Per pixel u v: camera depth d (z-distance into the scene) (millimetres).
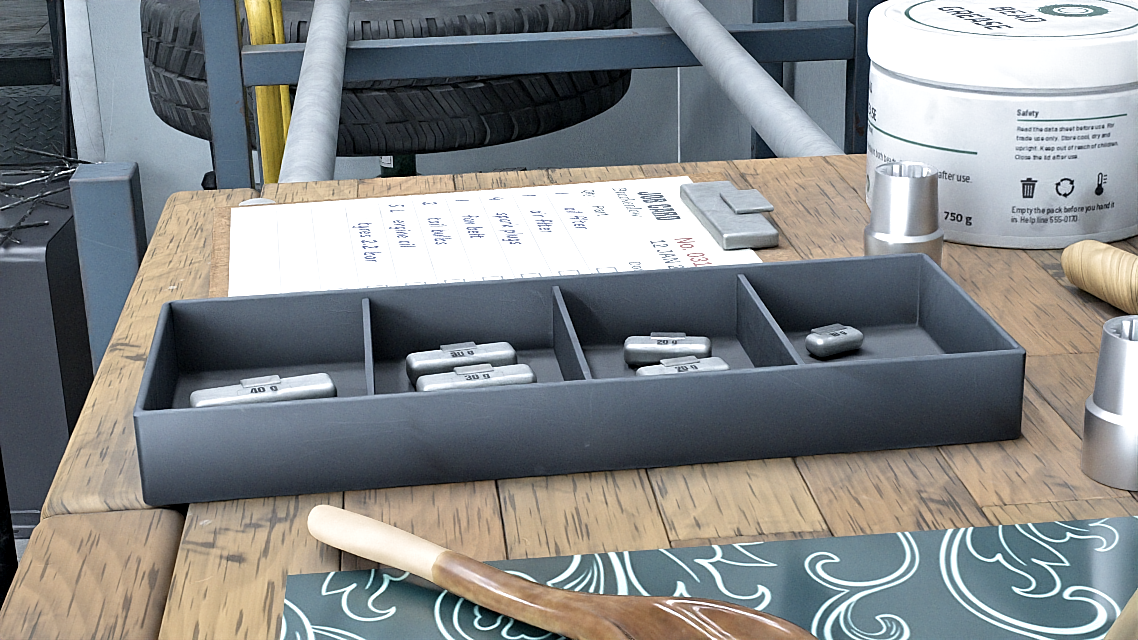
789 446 540
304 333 610
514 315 618
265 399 538
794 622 446
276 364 613
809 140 1040
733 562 477
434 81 2032
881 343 623
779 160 867
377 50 1495
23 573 485
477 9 2046
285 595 466
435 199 802
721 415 534
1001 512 505
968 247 732
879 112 756
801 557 479
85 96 2753
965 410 544
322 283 696
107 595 471
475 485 529
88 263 880
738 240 721
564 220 767
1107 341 512
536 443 529
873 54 755
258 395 538
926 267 625
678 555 481
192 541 499
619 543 492
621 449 533
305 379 548
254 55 1485
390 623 451
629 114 2855
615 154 2875
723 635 423
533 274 700
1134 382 507
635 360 603
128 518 514
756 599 458
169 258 743
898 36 731
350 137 2047
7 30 5840
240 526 508
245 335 608
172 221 793
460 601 460
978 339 576
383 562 470
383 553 469
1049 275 697
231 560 488
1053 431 557
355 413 518
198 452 516
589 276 617
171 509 522
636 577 470
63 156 2579
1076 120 707
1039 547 481
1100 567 470
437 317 614
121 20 2721
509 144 2851
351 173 2840
